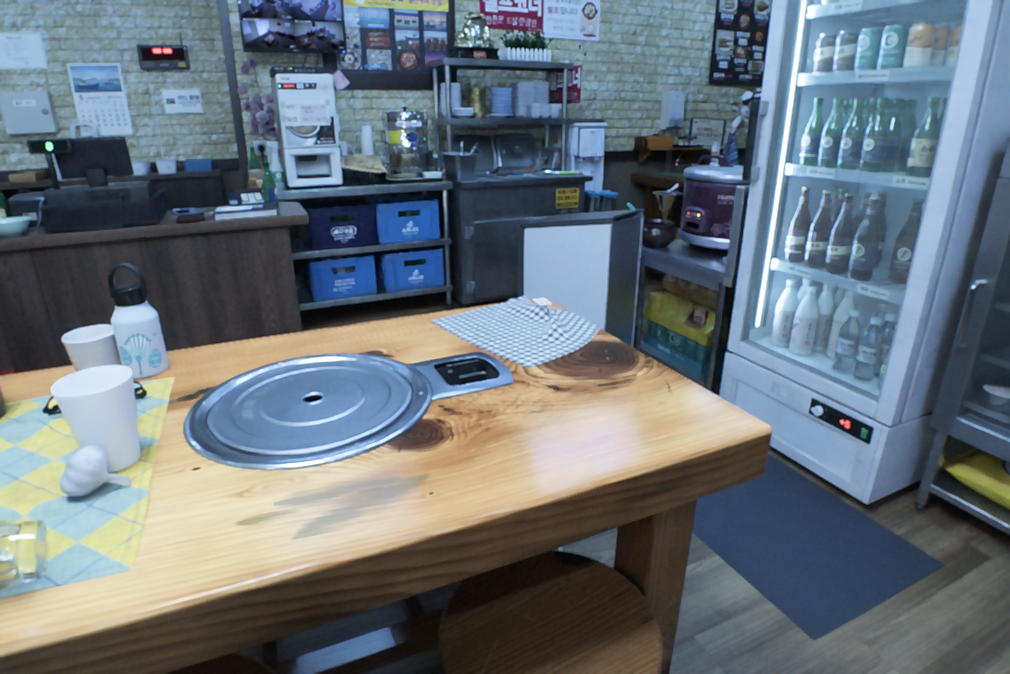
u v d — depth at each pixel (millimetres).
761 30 4619
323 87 2892
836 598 1390
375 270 3661
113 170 2267
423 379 954
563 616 837
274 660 1188
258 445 763
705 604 1388
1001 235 1365
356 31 3388
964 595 1382
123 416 694
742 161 4950
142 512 633
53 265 2175
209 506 647
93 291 2264
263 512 638
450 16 3573
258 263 2502
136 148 3688
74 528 605
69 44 3356
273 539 596
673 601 948
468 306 3602
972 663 1198
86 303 2266
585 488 686
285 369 998
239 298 2515
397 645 1082
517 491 676
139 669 516
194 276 2409
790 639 1283
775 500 1767
